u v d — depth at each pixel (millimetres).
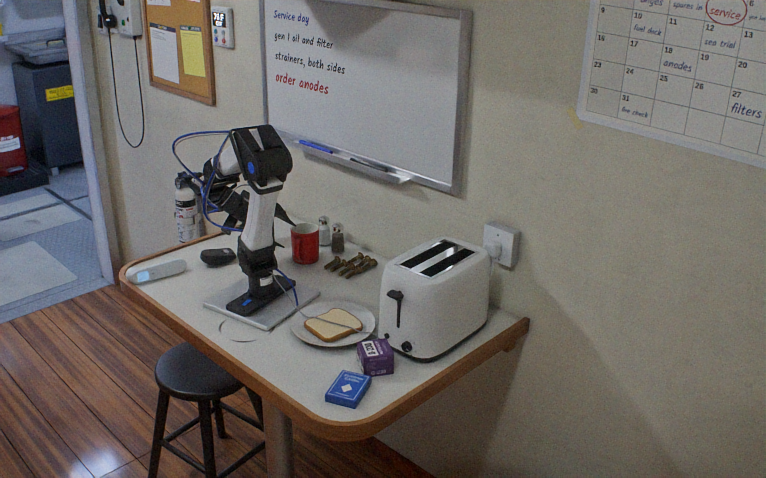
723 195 1277
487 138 1631
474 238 1750
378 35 1756
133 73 2754
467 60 1589
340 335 1599
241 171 1564
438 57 1643
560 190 1532
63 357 2780
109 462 2247
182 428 2176
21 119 4788
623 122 1378
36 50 4375
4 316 3047
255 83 2198
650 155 1359
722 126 1240
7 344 2846
